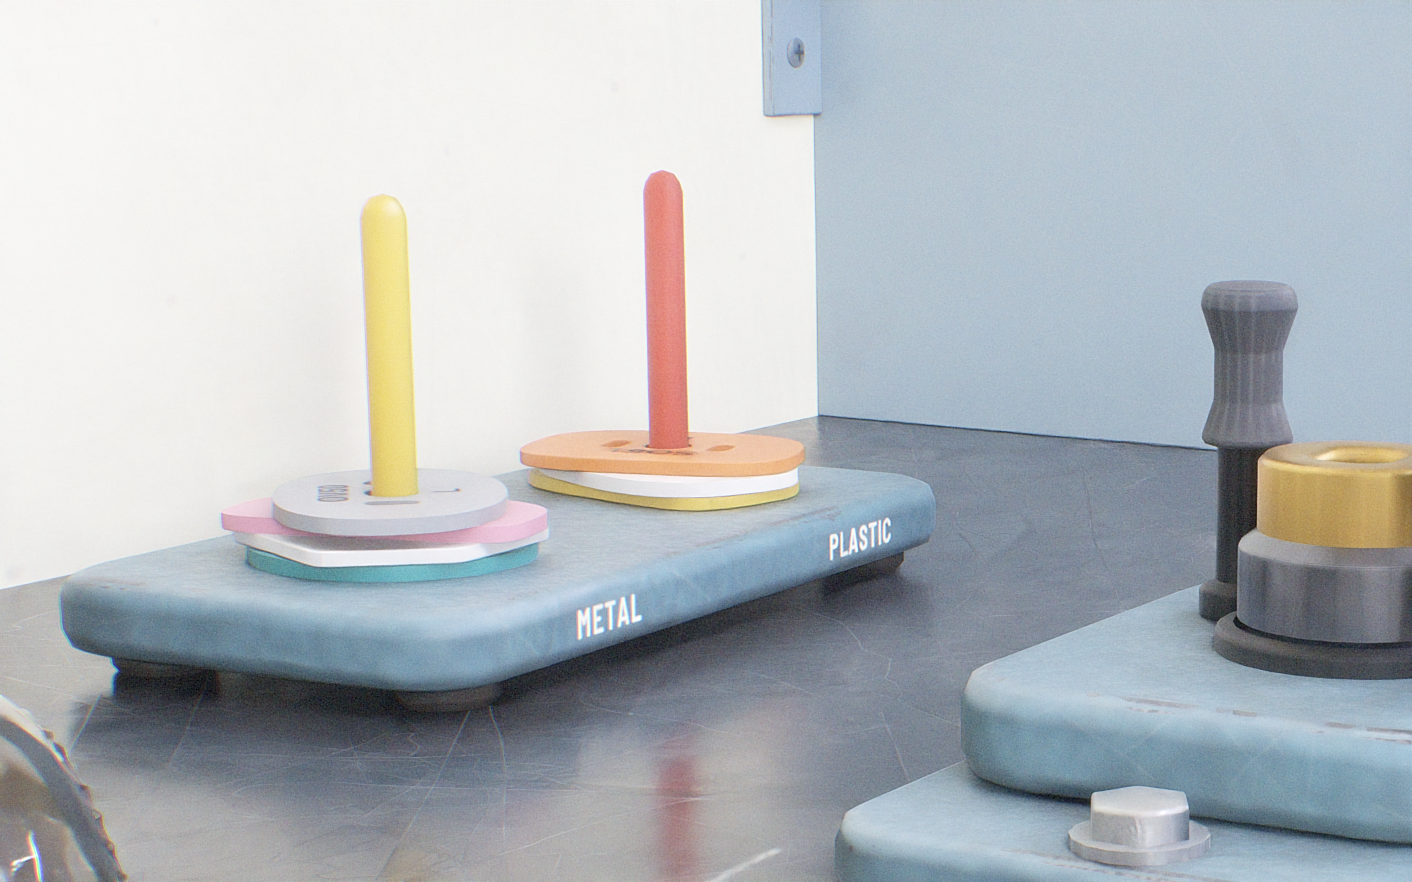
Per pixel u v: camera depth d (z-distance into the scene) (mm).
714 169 746
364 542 495
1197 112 737
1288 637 425
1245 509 433
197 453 603
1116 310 755
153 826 414
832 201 784
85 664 506
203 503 606
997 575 592
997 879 371
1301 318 735
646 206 570
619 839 411
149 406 591
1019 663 407
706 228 745
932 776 405
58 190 567
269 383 619
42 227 565
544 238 691
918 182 772
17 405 563
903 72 769
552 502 565
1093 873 366
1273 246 735
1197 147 739
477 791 433
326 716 474
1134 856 366
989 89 760
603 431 597
